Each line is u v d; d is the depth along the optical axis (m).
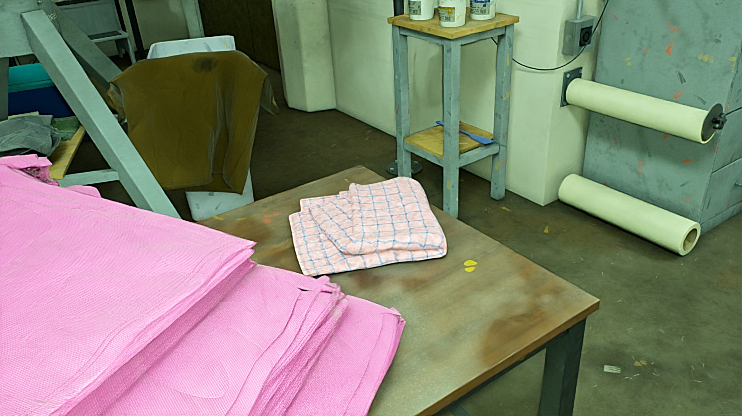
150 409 0.584
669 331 1.586
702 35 1.717
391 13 2.554
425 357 0.771
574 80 1.988
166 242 0.744
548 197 2.193
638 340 1.563
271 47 3.847
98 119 1.853
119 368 0.589
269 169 2.594
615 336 1.580
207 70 1.928
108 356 0.578
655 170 1.977
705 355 1.505
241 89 1.961
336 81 3.114
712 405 1.370
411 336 0.807
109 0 4.065
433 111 2.536
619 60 1.954
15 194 0.833
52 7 1.903
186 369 0.627
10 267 0.693
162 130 1.978
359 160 2.625
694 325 1.601
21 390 0.542
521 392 1.431
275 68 3.900
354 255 0.953
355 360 0.714
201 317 0.685
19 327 0.610
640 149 1.997
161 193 1.926
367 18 2.708
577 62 2.000
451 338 0.799
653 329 1.596
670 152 1.913
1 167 0.890
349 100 3.069
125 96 1.930
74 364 0.570
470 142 2.131
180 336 0.657
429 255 0.954
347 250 0.934
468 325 0.820
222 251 0.733
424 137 2.193
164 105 1.943
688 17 1.732
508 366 0.800
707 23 1.695
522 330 0.805
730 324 1.598
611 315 1.653
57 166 1.924
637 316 1.644
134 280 0.684
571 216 2.119
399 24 1.981
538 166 2.148
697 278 1.776
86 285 0.671
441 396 0.713
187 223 0.798
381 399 0.714
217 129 2.025
